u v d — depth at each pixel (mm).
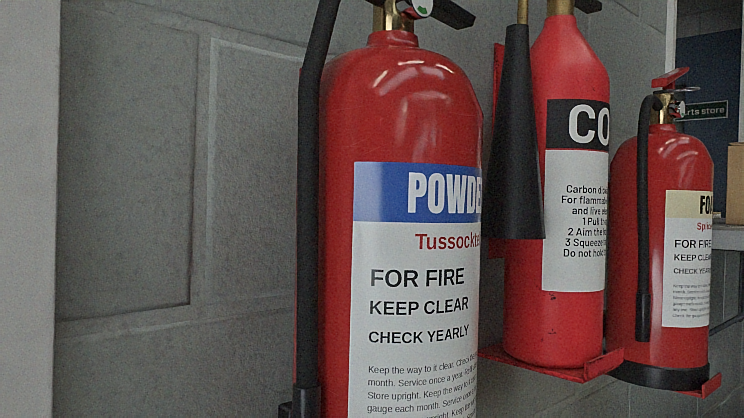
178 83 420
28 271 341
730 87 3169
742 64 2245
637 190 806
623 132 1024
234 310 460
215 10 439
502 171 581
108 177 386
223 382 452
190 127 427
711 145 3231
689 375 804
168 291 418
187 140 426
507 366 757
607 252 908
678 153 808
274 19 479
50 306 350
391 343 369
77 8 370
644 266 801
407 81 374
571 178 612
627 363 835
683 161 803
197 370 435
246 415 468
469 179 395
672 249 805
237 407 462
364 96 372
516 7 752
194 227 433
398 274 369
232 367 457
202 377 439
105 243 385
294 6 493
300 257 370
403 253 369
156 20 408
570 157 612
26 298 341
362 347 371
